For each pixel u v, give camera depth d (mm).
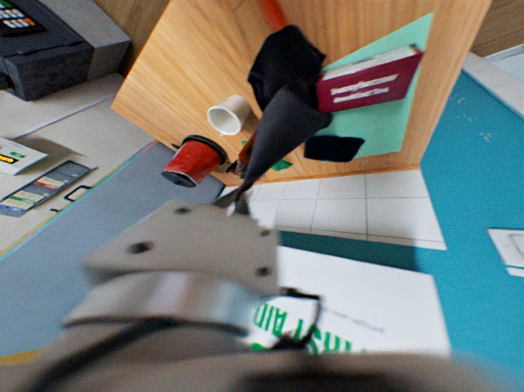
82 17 759
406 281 206
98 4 800
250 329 54
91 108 1041
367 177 490
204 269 65
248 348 70
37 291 395
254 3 219
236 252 80
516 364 201
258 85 322
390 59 207
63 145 940
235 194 164
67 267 435
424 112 303
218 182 888
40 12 659
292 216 528
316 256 282
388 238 353
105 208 501
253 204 676
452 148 433
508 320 224
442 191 373
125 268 53
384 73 214
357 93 245
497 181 336
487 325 229
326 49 248
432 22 200
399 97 237
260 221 585
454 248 299
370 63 222
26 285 382
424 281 198
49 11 677
